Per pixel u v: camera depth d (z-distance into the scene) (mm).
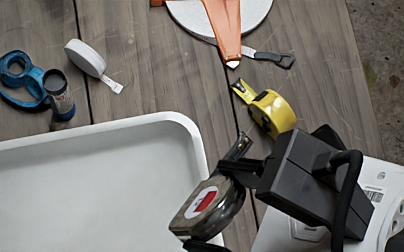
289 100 1084
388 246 516
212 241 992
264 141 1067
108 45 1102
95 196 1039
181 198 1040
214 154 1061
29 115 1072
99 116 1073
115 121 1030
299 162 524
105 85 1086
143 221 1031
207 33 1095
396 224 556
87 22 1112
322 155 521
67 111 1048
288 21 1117
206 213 659
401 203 556
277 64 1094
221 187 676
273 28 1113
